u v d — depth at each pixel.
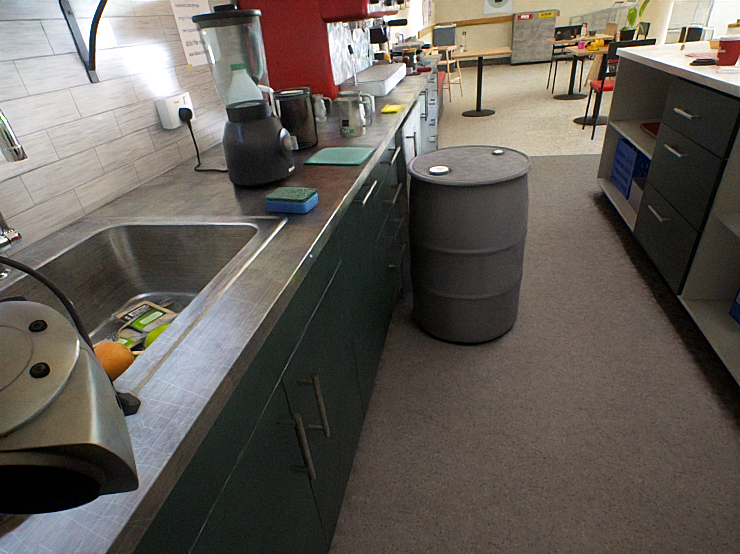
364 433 1.490
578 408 1.492
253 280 0.658
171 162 1.270
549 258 2.366
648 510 1.180
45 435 0.166
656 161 2.004
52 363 0.178
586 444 1.371
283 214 0.877
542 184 3.312
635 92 2.680
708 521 1.141
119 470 0.189
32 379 0.171
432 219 1.572
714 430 1.369
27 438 0.164
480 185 1.455
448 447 1.410
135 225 0.914
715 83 1.538
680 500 1.194
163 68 1.225
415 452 1.406
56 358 0.180
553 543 1.132
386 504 1.266
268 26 1.561
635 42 3.704
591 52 4.167
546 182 3.339
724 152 1.471
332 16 1.501
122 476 0.194
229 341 0.533
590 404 1.502
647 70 2.606
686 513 1.164
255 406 0.637
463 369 1.707
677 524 1.142
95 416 0.176
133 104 1.121
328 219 0.832
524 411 1.504
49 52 0.894
